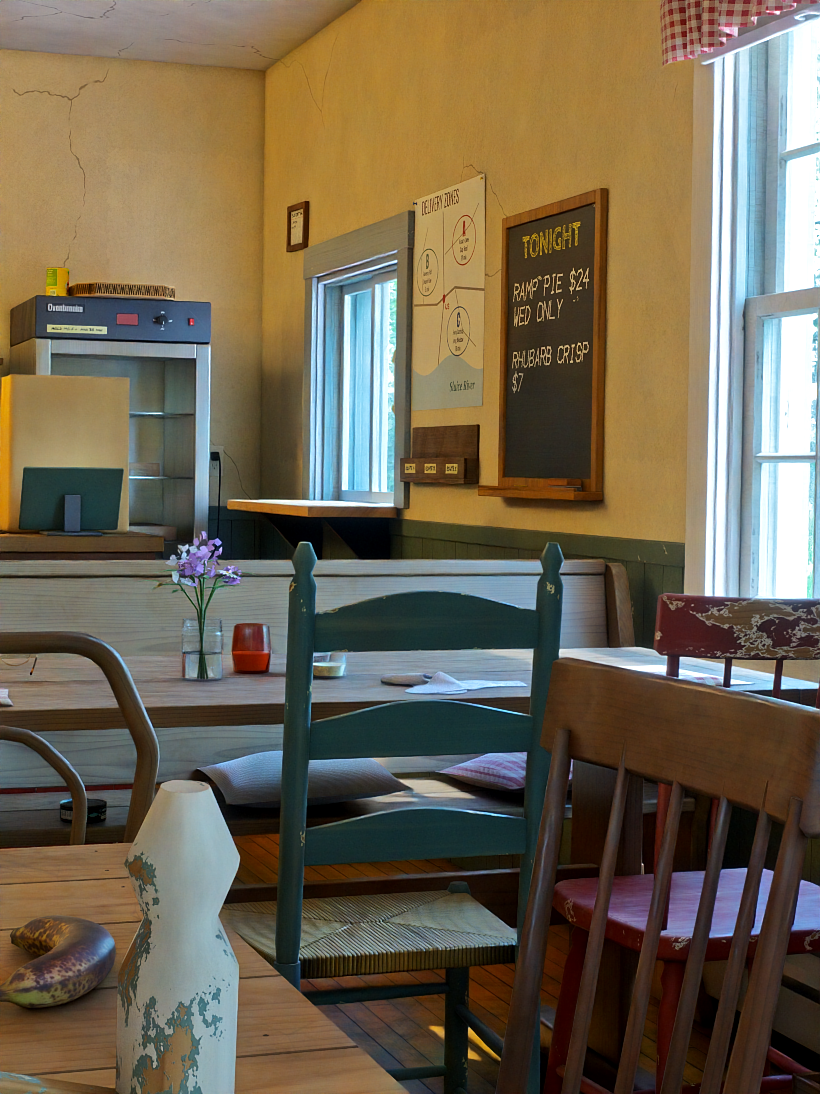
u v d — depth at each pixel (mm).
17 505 4813
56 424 4832
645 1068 3509
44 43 6793
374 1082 1065
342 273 6308
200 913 543
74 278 7016
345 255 6205
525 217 4810
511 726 2539
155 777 2375
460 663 3423
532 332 4789
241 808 3619
